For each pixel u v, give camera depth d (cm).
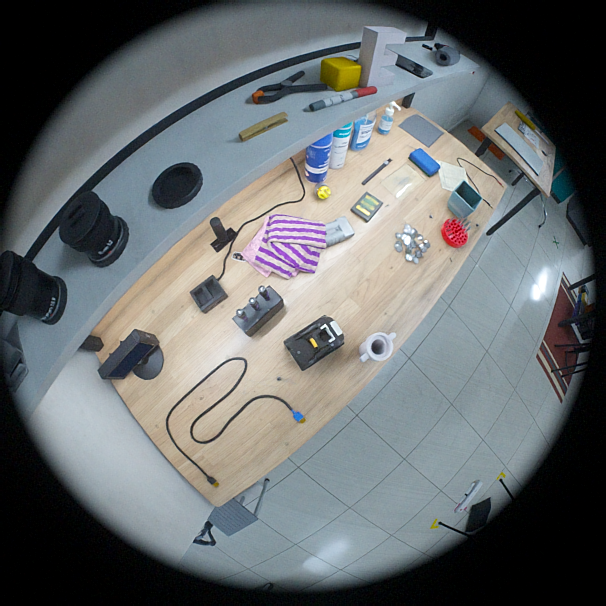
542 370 139.8
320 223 65.8
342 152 68.2
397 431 135.1
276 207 71.2
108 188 29.4
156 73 27.4
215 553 107.9
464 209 64.9
